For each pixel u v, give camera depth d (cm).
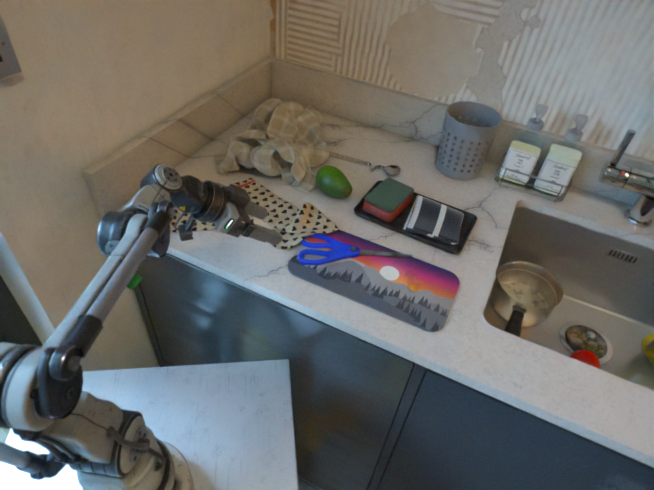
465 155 97.3
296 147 97.4
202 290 89.3
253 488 68.7
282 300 75.4
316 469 118.5
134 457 51.5
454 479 89.6
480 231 89.8
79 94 74.4
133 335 111.5
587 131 96.6
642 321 103.0
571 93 93.6
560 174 95.8
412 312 73.5
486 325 73.0
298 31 112.8
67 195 79.3
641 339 100.1
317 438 106.6
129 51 80.4
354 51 109.3
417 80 106.7
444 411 77.2
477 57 97.8
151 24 82.6
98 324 36.2
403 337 70.3
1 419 33.8
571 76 91.8
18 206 71.6
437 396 75.6
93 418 44.7
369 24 103.8
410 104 108.9
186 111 96.4
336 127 115.6
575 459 69.4
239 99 111.6
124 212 51.0
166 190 57.0
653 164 93.3
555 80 93.7
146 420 75.1
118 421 49.5
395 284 77.6
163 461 55.6
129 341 110.9
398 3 98.3
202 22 94.5
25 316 91.1
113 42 76.7
